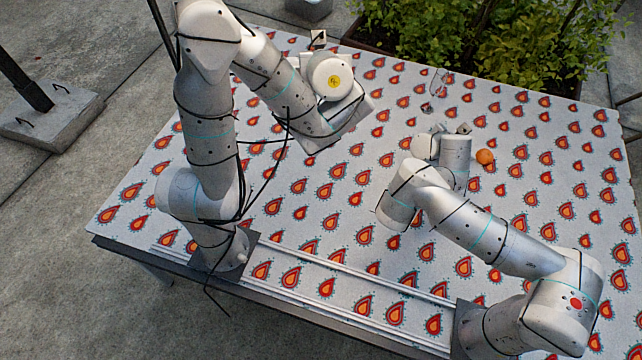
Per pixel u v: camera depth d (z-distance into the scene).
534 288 0.734
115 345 1.655
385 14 2.241
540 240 1.235
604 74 2.872
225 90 0.643
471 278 1.151
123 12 3.106
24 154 2.234
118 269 1.852
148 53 2.814
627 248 1.230
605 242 1.240
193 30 0.537
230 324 1.723
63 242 1.923
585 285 0.693
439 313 1.087
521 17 1.867
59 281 1.807
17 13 3.043
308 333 1.713
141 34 2.944
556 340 0.669
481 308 1.074
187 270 1.135
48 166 2.191
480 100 1.613
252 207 1.267
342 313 1.057
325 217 1.255
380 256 1.182
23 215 2.003
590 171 1.410
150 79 2.651
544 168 1.411
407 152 1.431
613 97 2.723
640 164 2.367
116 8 3.135
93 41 2.872
